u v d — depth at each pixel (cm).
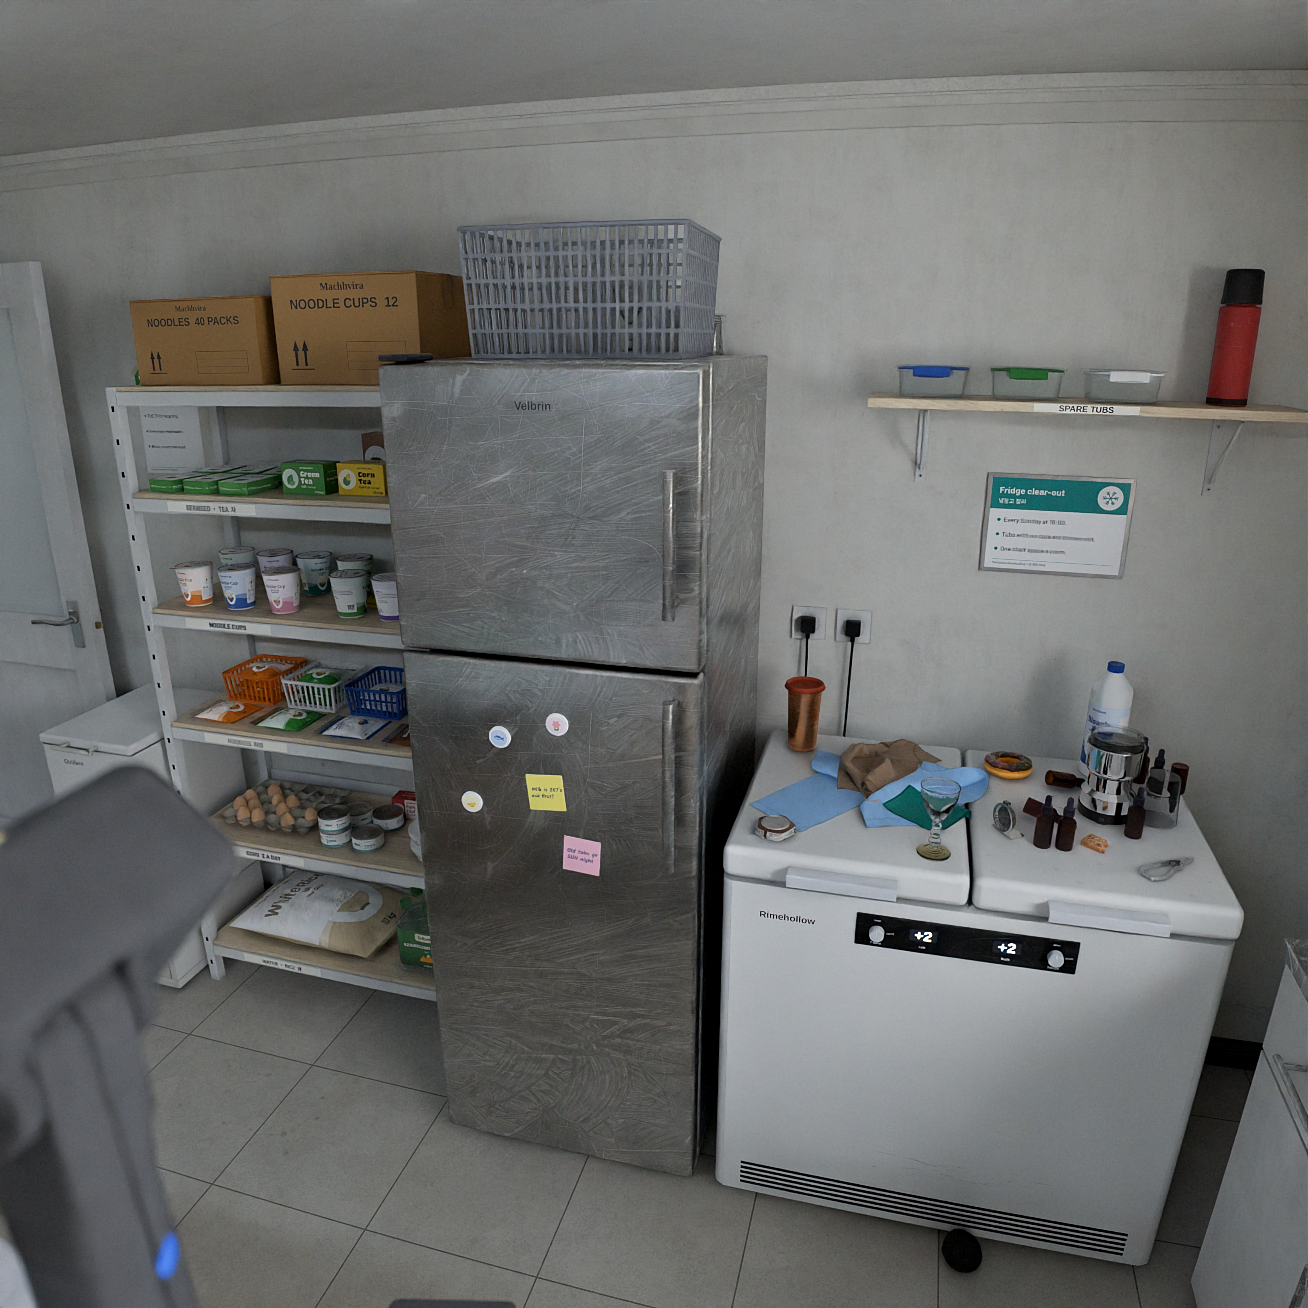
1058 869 168.9
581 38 166.5
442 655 180.6
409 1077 239.5
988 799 195.1
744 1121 197.6
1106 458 204.3
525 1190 206.9
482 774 186.0
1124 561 209.2
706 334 191.8
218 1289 181.9
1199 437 198.0
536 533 167.1
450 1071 214.0
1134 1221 180.2
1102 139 185.8
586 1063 202.3
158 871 27.5
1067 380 201.6
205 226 243.5
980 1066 178.3
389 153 224.1
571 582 168.2
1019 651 222.2
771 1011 187.0
